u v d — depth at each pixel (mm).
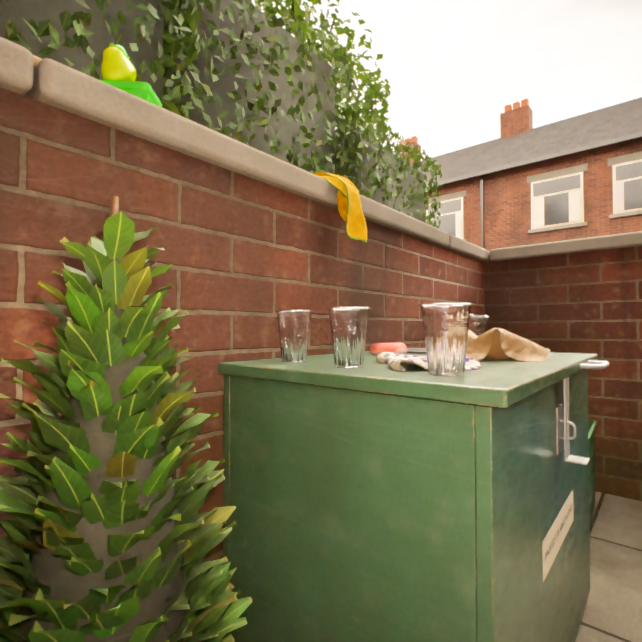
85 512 321
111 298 355
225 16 1294
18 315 528
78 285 351
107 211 614
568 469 763
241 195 810
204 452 737
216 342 760
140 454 353
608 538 1242
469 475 446
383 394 518
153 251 411
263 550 658
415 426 489
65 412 345
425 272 1430
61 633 290
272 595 643
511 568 479
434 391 458
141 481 356
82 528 330
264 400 663
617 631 861
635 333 1528
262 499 662
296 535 612
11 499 359
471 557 443
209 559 742
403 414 499
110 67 668
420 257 1402
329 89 1695
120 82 677
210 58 1249
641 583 1023
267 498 654
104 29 954
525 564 526
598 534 1266
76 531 330
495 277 1859
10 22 771
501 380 478
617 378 1561
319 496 584
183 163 713
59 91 545
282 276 894
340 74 1655
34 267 542
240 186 808
